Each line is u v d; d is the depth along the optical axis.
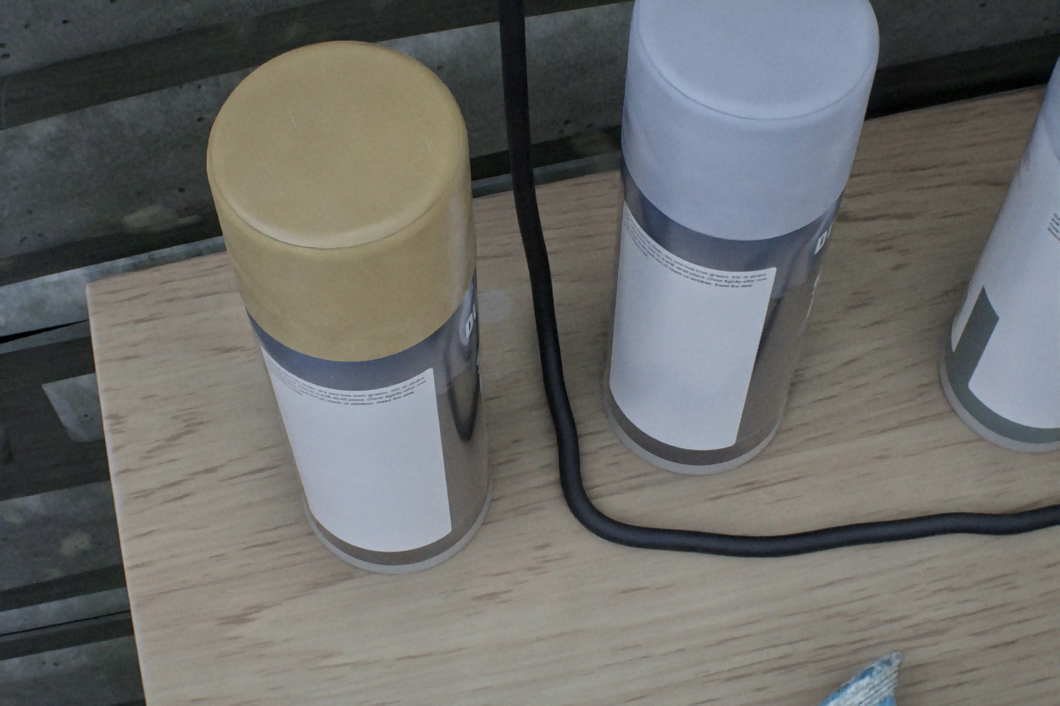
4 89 0.505
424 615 0.524
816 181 0.404
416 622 0.523
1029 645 0.516
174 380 0.562
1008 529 0.528
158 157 0.544
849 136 0.398
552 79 0.558
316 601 0.526
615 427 0.549
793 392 0.557
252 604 0.526
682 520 0.537
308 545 0.535
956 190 0.593
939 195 0.592
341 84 0.382
